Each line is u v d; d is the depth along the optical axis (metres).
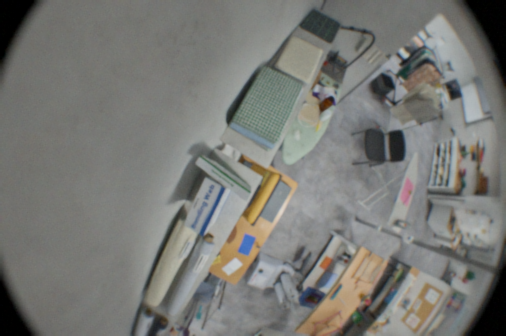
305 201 2.367
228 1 0.192
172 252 0.548
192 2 0.140
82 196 0.142
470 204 0.962
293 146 1.497
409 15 0.436
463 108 1.347
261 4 0.278
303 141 1.499
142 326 0.532
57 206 0.097
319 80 1.448
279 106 0.546
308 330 1.414
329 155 2.396
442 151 2.079
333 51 1.483
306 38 0.679
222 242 0.636
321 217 2.354
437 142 2.254
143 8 0.092
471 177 1.066
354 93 2.446
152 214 0.401
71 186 0.118
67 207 0.116
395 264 2.286
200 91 0.327
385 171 2.380
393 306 1.465
